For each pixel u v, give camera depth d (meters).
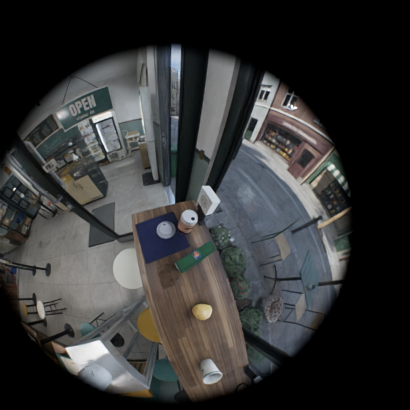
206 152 0.346
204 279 0.338
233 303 0.280
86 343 0.150
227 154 0.277
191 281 0.336
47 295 0.724
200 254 0.262
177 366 0.142
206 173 0.413
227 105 0.137
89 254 1.244
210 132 0.264
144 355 0.572
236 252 0.737
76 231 1.426
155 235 0.422
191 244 0.406
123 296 1.005
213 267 0.359
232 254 0.731
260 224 1.505
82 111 0.122
